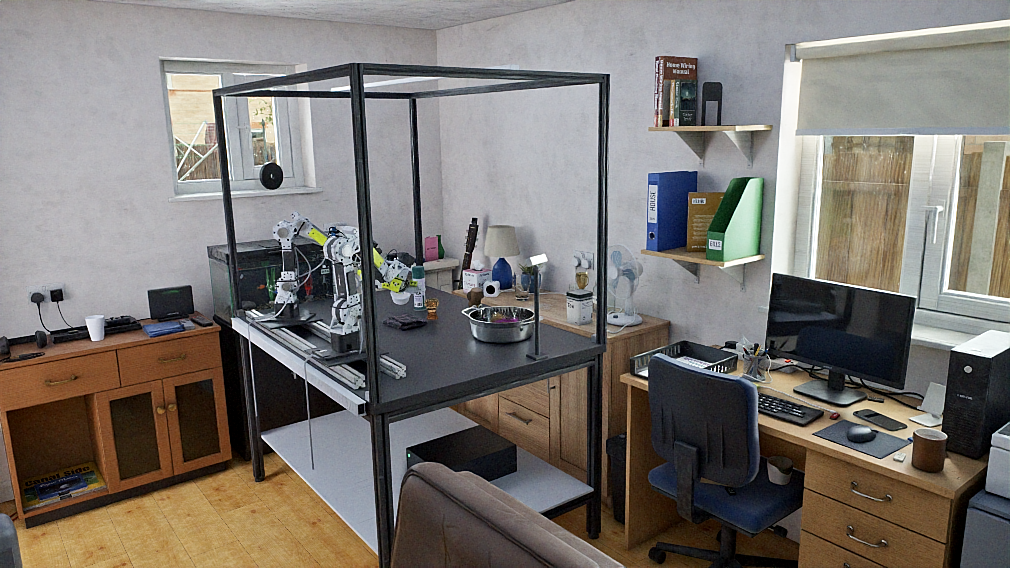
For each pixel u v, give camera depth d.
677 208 2.947
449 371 2.480
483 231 4.276
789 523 2.902
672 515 3.002
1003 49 2.151
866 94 2.476
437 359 2.612
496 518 1.185
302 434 3.430
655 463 2.872
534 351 2.686
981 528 1.816
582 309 3.152
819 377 2.570
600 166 2.627
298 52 3.856
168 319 3.511
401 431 3.445
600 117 2.589
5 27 3.059
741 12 2.745
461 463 2.838
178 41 3.483
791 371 2.696
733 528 2.331
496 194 4.123
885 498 1.962
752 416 2.186
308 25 3.868
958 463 1.961
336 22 3.963
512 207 4.024
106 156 3.367
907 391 2.459
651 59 3.113
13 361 2.915
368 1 3.355
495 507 1.221
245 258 3.482
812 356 2.476
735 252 2.709
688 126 2.725
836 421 2.248
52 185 3.251
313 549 2.893
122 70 3.354
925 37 2.274
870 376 2.314
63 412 3.397
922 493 1.901
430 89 4.400
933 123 2.324
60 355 3.005
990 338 2.078
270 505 3.239
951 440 2.015
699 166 2.990
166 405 3.309
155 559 2.845
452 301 3.487
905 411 2.317
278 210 3.921
